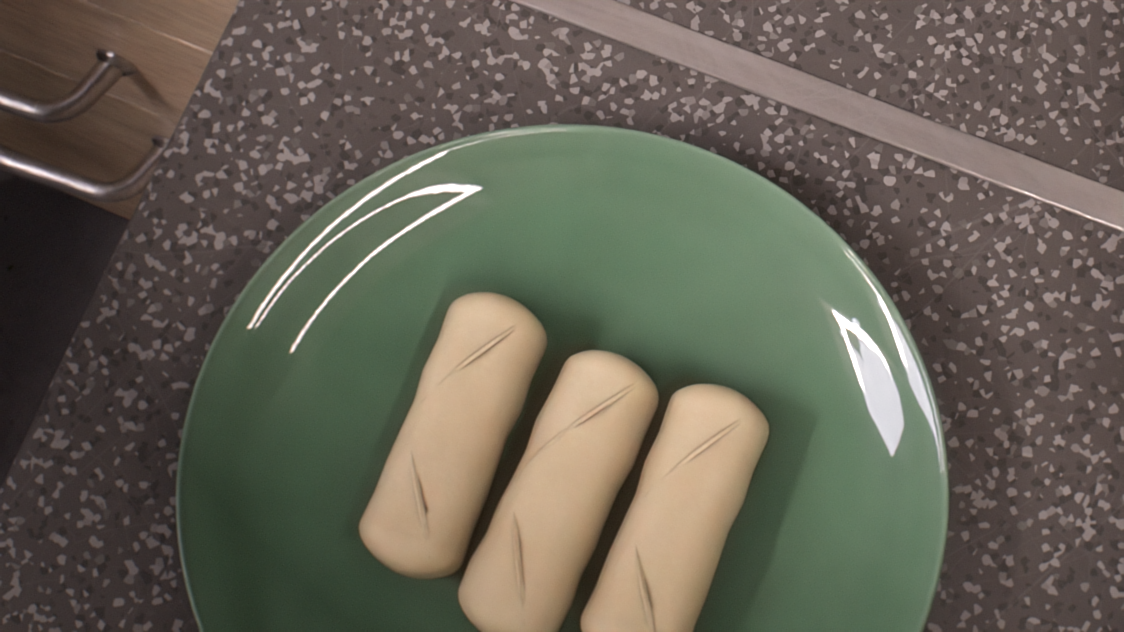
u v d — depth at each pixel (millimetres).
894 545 635
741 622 634
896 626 625
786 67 697
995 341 672
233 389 641
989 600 646
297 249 654
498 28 700
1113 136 695
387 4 701
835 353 657
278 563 631
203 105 688
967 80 699
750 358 660
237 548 629
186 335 663
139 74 1137
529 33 699
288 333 651
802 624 632
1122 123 697
